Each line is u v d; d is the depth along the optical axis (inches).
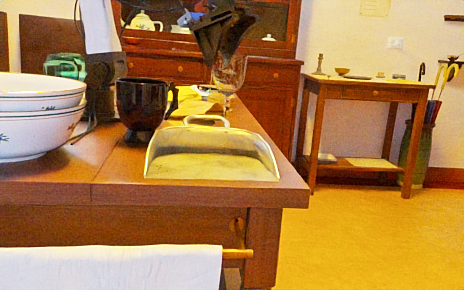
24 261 21.48
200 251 22.68
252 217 26.57
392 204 111.09
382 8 119.77
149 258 22.17
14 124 23.82
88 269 21.82
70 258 21.68
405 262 81.88
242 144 31.04
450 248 89.51
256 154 30.52
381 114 127.39
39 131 24.91
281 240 86.04
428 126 120.07
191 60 99.28
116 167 26.49
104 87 38.41
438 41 124.03
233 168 27.89
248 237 26.91
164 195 24.31
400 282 74.88
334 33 119.91
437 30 123.22
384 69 124.14
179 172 26.27
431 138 122.20
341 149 128.63
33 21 106.17
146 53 97.09
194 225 26.58
